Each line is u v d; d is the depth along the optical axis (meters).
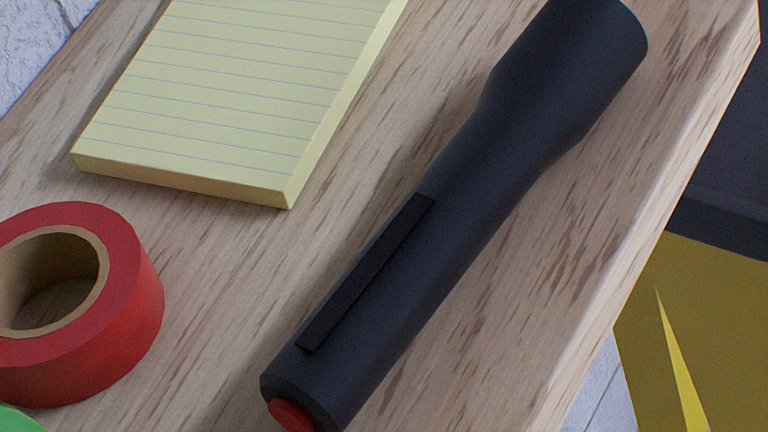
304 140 0.447
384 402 0.394
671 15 0.458
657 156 0.426
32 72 0.503
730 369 0.813
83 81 0.495
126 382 0.416
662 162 0.424
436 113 0.454
